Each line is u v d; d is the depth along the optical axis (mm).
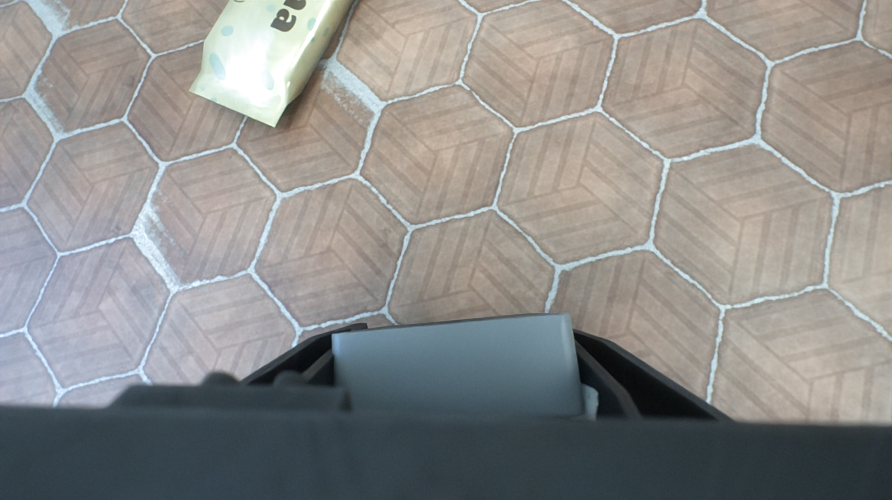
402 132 125
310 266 119
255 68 118
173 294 122
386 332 71
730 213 109
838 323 101
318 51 125
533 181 117
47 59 147
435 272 115
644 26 123
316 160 126
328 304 116
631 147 116
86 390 119
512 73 125
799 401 98
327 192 123
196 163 131
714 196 110
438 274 114
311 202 123
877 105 111
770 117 113
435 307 113
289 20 119
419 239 117
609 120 118
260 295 119
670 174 113
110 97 140
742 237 107
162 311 122
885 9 116
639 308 107
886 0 116
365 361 70
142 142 135
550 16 127
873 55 113
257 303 119
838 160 109
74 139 138
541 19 127
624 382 77
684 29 121
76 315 124
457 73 127
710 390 101
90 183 134
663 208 111
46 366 122
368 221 120
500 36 128
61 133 139
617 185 114
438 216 118
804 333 101
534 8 129
